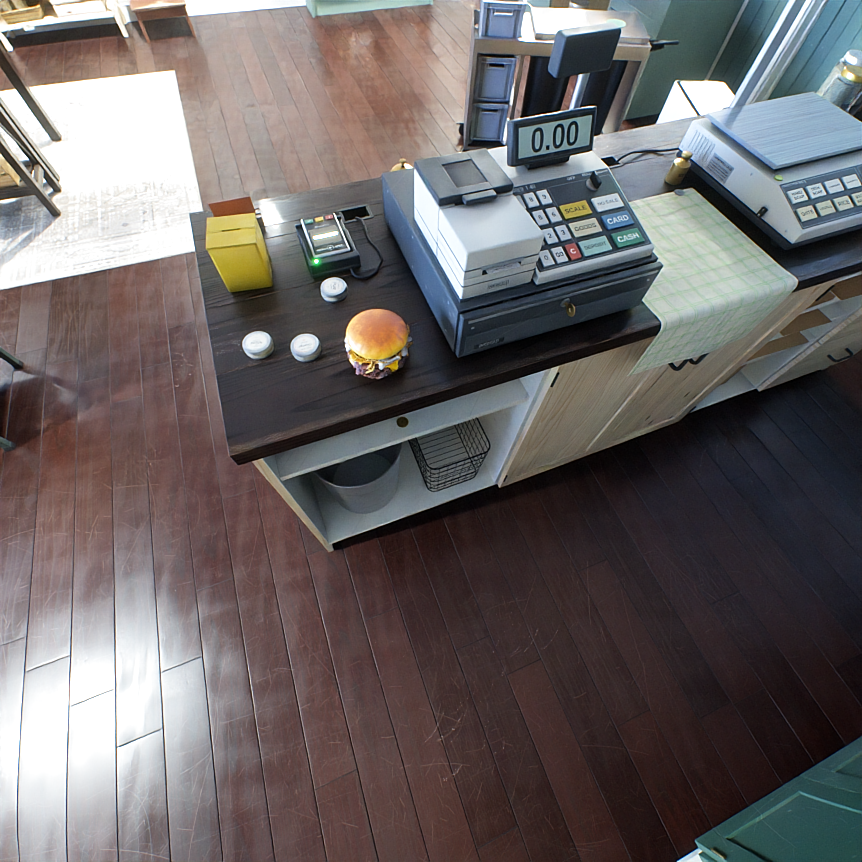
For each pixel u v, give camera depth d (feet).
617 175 3.514
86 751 3.922
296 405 2.322
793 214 2.914
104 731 3.997
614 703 4.233
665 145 3.767
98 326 6.395
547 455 4.667
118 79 10.028
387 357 2.275
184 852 3.611
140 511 5.033
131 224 7.538
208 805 3.762
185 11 10.868
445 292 2.302
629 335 2.679
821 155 3.035
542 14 7.441
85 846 3.607
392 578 4.756
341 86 10.299
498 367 2.494
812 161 3.089
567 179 2.485
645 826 3.787
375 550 4.902
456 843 3.690
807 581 4.882
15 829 3.634
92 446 5.425
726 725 4.176
